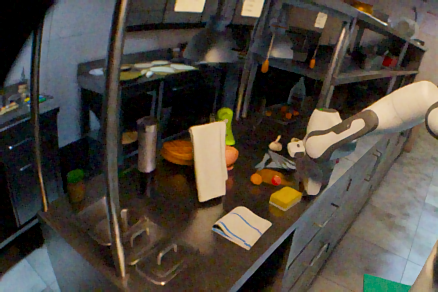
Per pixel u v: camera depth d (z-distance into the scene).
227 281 0.782
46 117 1.222
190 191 1.023
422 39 3.971
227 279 0.787
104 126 0.452
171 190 0.996
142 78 1.931
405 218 3.168
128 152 2.110
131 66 1.944
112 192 0.535
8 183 1.119
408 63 3.972
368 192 2.781
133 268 0.703
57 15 1.243
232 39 0.820
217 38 0.775
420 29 3.901
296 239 1.195
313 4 0.837
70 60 1.620
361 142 1.884
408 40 2.531
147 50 2.382
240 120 1.649
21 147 1.120
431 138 6.110
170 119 2.709
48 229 0.696
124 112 2.533
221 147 1.000
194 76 2.394
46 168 1.387
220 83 2.832
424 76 4.235
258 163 1.311
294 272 1.400
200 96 2.962
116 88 0.426
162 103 2.202
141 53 2.307
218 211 0.987
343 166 1.526
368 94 2.631
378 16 1.727
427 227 3.165
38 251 1.458
